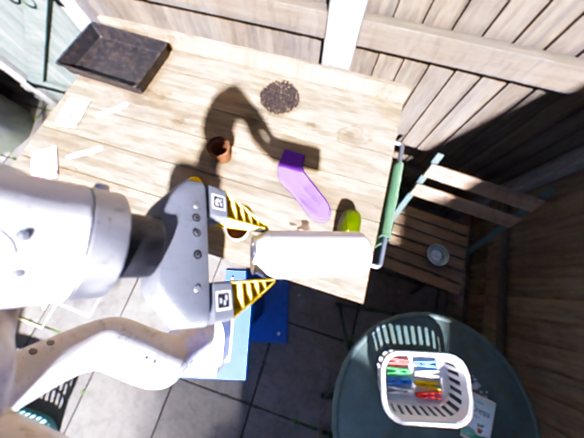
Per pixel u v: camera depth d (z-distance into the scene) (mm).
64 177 742
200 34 896
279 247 293
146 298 190
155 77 864
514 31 608
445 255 1031
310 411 1250
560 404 742
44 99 1759
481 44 623
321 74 813
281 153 767
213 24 840
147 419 1239
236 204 288
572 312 786
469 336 721
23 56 1361
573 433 696
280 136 787
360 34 687
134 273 172
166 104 827
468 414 592
